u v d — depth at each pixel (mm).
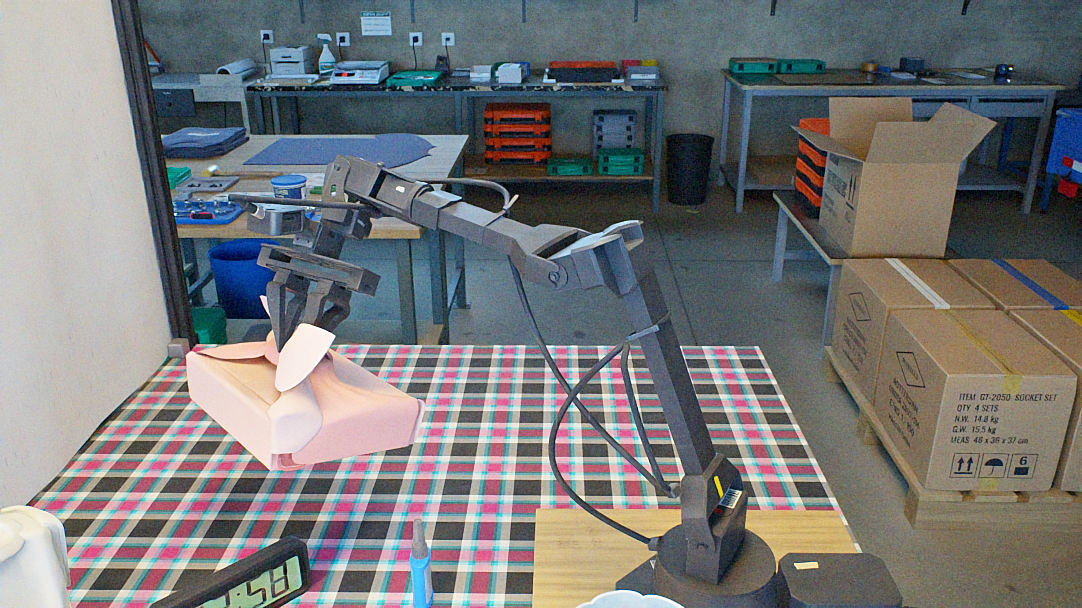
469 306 4075
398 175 953
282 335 972
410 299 2663
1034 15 5726
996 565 2356
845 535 1074
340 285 944
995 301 2840
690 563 879
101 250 1363
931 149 3152
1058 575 2317
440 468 1243
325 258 938
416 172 3196
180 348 1577
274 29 5909
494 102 6052
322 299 936
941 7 5724
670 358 853
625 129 5771
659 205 5671
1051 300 2817
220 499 1176
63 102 1260
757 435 1322
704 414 1383
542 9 5806
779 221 4252
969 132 3099
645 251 851
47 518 820
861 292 3014
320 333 900
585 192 5987
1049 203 5666
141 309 1484
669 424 864
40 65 1203
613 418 1373
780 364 3499
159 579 1027
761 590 870
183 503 1168
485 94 5279
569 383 1484
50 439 1216
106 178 1371
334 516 1139
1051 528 2484
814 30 5804
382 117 6116
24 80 1165
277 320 966
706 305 4081
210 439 1320
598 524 1097
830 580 918
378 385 1027
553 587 989
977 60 5845
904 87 5144
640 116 6058
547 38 5876
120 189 1413
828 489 1190
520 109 5727
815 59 5814
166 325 1591
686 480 868
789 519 1104
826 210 3659
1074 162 4006
